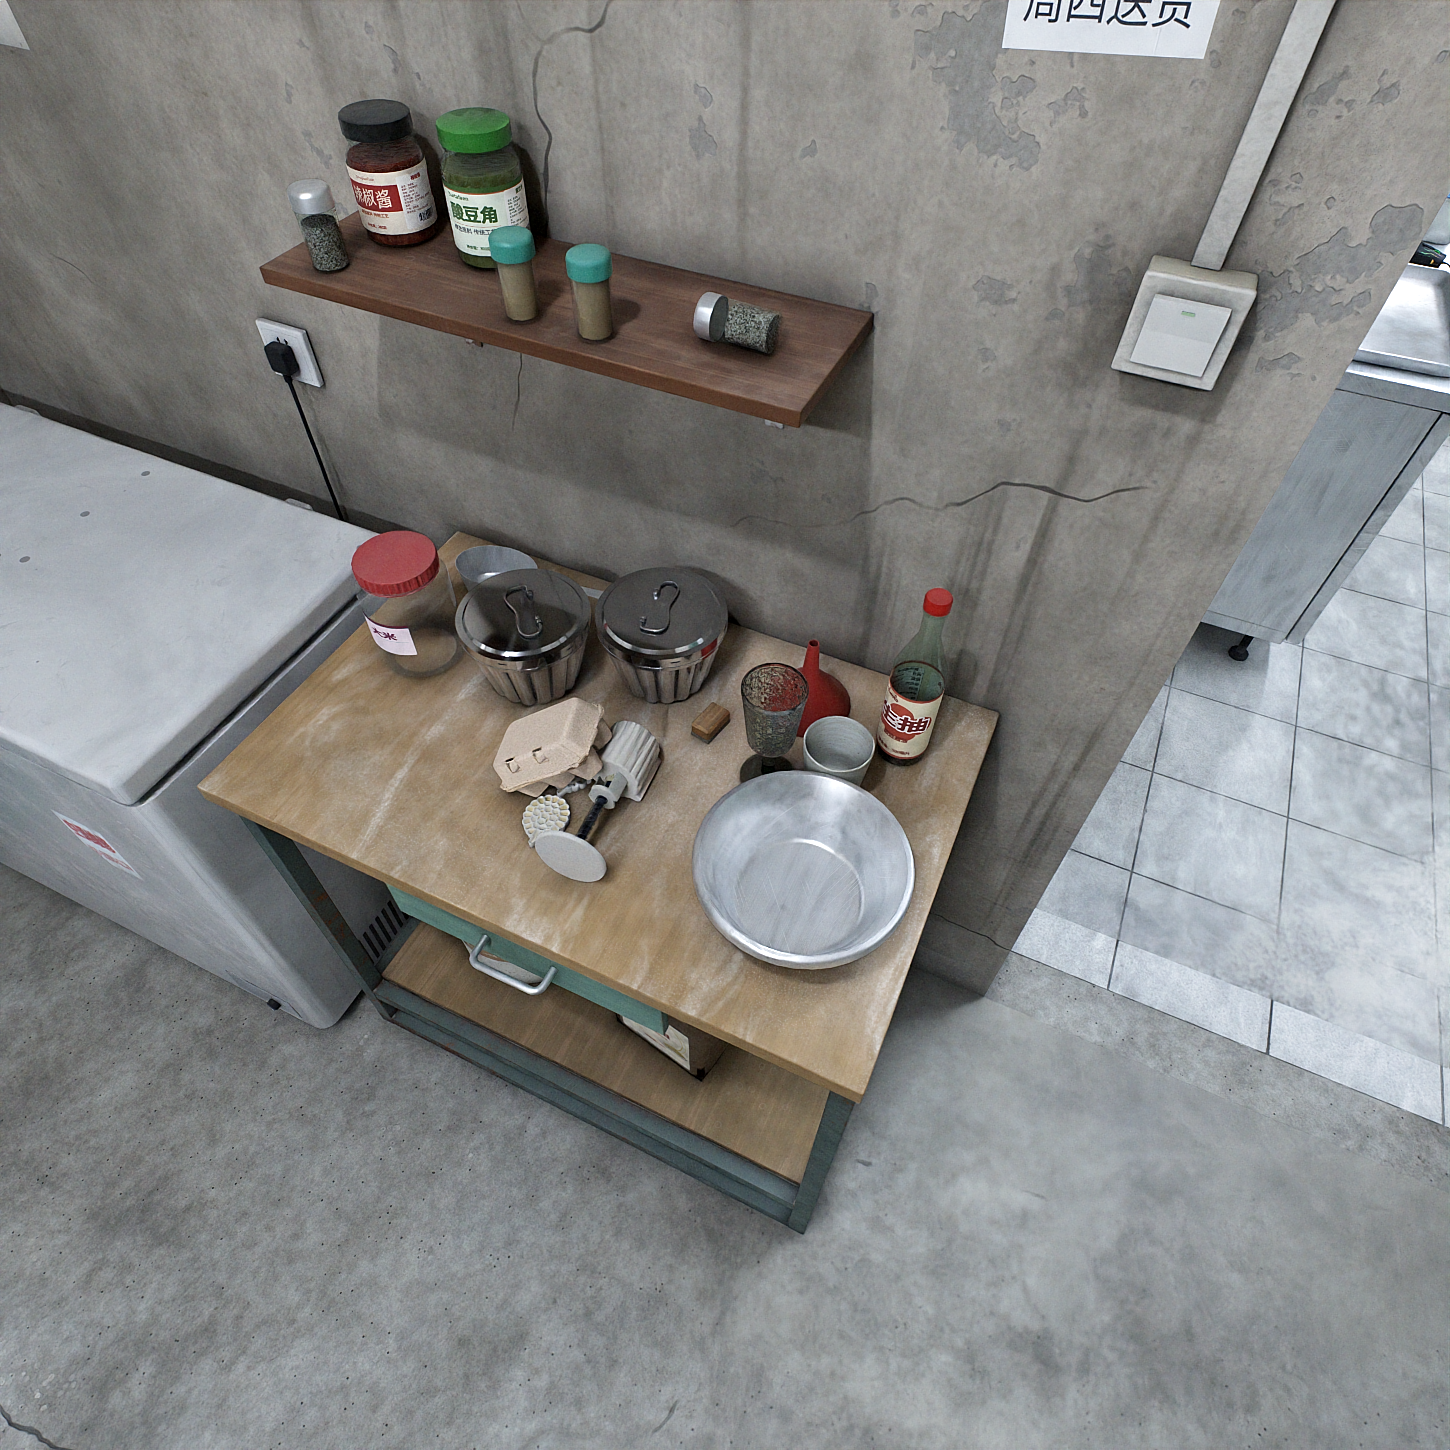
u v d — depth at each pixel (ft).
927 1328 4.848
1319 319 2.544
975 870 5.049
